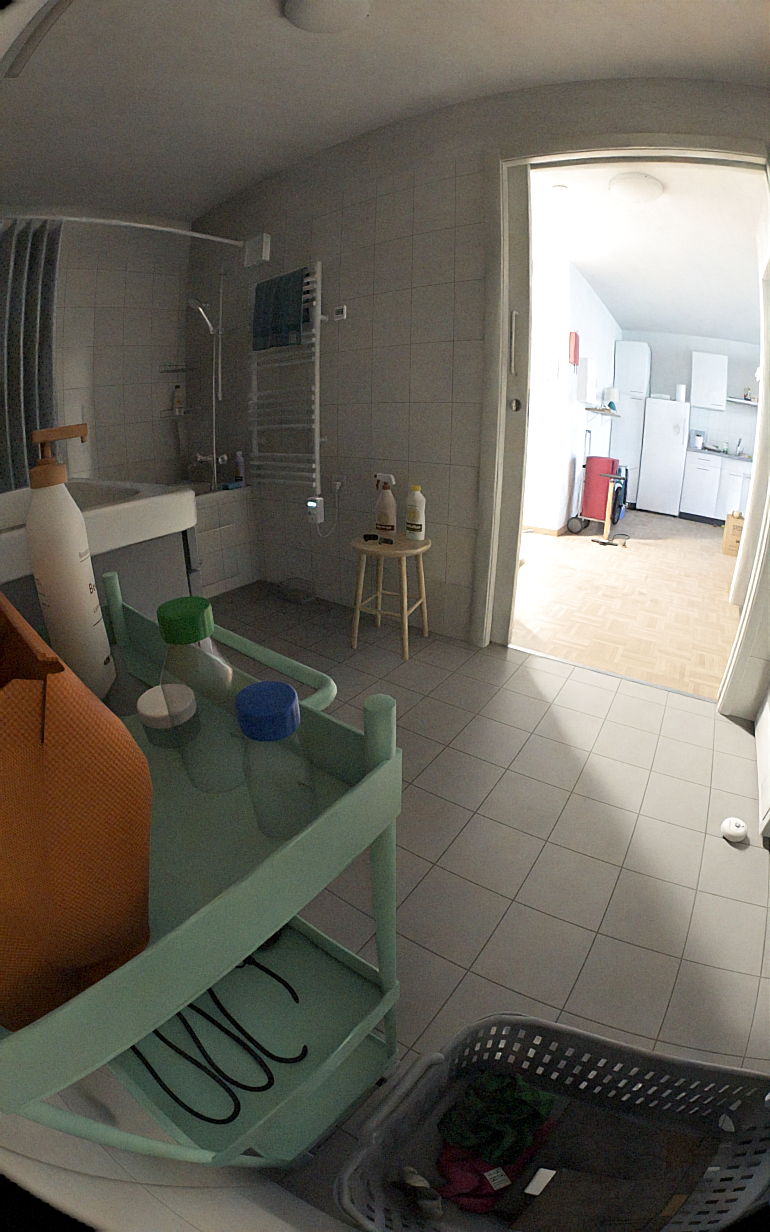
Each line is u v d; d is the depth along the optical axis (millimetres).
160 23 479
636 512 5325
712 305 3383
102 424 2273
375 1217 168
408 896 863
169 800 232
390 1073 451
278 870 161
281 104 1170
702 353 4501
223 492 2350
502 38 759
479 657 1892
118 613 390
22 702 101
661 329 4789
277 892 163
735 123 728
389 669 1792
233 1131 187
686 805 1059
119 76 691
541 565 3099
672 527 4601
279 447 2326
